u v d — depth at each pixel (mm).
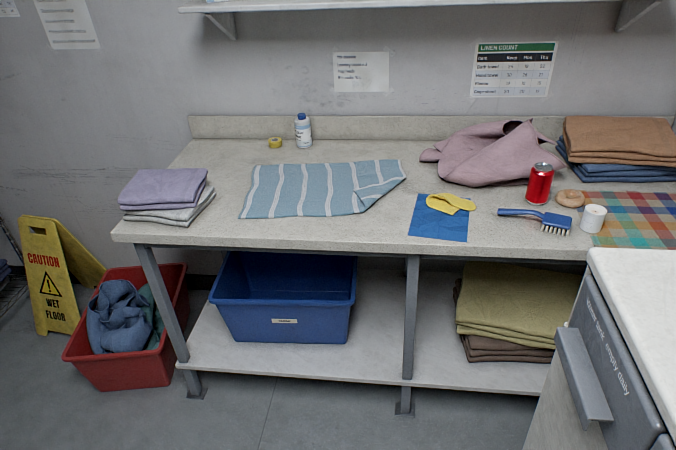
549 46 1615
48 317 2251
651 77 1632
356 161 1739
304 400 1937
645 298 505
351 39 1685
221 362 1846
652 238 1278
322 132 1892
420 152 1773
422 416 1851
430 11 1598
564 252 1266
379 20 1635
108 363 1880
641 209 1393
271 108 1879
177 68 1831
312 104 1847
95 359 1830
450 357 1810
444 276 2191
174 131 1996
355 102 1820
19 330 2348
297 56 1745
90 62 1862
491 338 1739
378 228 1383
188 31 1741
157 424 1881
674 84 1636
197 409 1928
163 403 1960
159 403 1961
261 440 1803
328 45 1707
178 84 1869
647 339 460
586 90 1685
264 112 1893
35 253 2130
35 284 2199
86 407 1963
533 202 1432
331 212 1456
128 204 1424
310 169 1698
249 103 1878
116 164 2135
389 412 1873
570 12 1547
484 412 1852
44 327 2283
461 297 1801
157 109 1946
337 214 1445
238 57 1775
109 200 2264
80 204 2302
